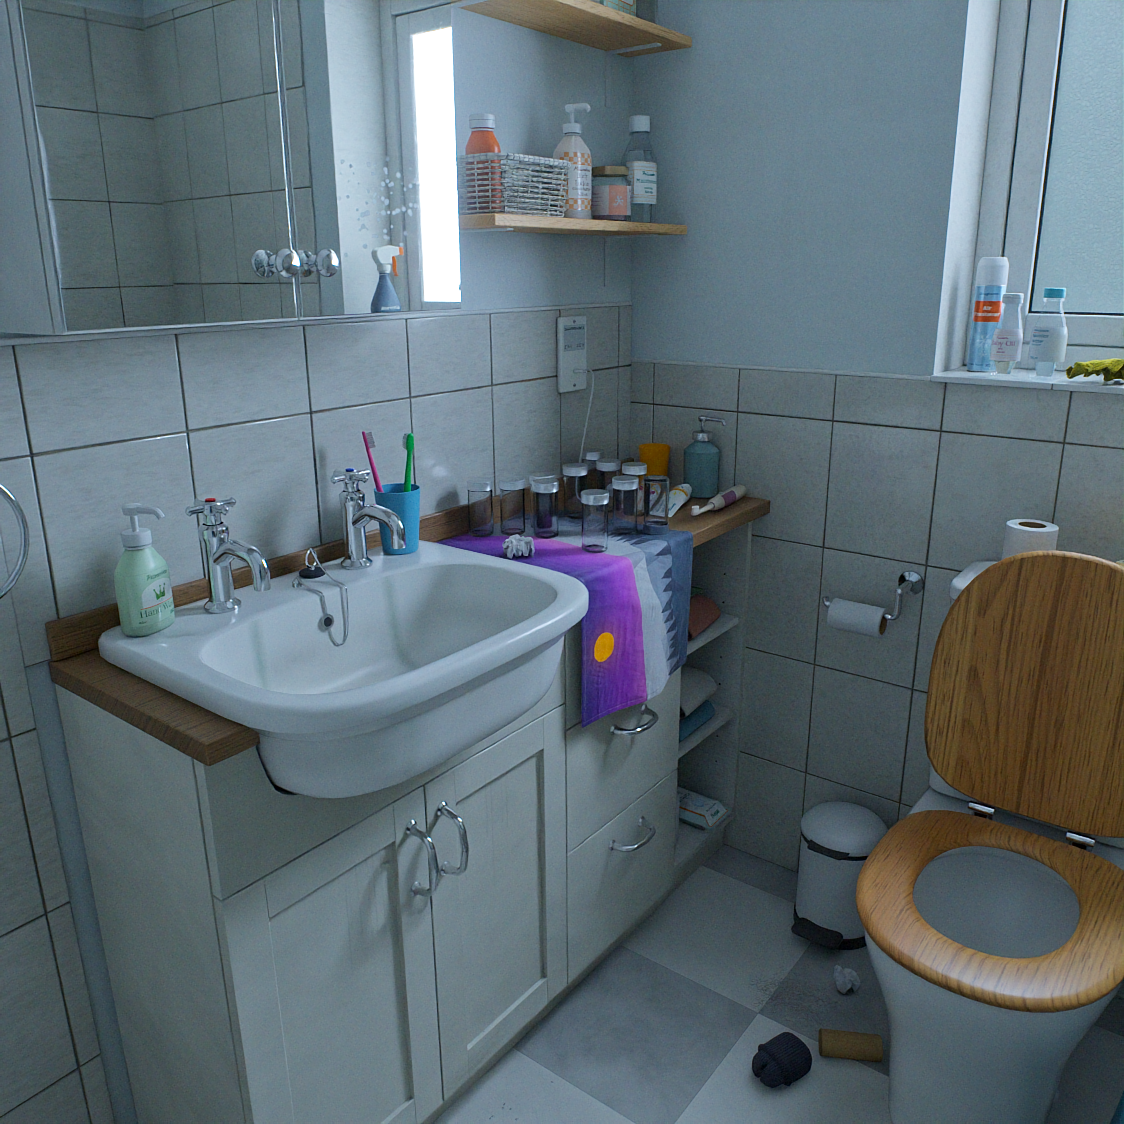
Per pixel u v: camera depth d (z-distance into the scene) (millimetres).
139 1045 1280
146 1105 1322
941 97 1561
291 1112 1157
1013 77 1647
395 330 1502
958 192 1618
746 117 1773
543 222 1527
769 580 1966
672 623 1660
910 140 1607
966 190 1652
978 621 1495
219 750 960
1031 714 1471
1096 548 1569
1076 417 1542
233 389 1290
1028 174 1679
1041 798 1484
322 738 984
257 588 1163
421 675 1029
